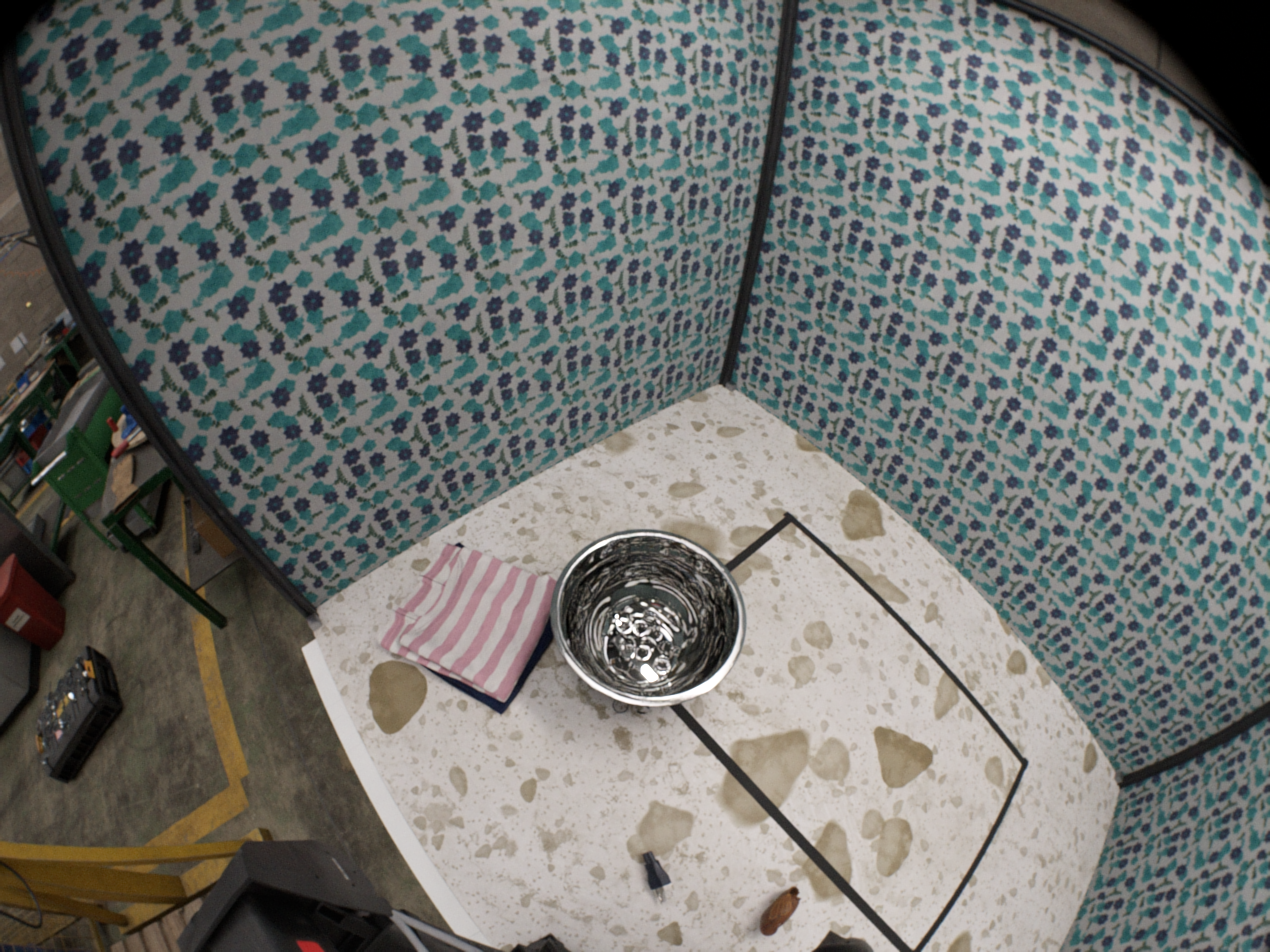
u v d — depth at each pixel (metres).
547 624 0.626
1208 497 0.185
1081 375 0.328
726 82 0.374
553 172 0.399
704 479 0.796
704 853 0.475
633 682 0.594
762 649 0.620
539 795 0.517
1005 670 0.578
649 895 0.449
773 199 0.583
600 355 0.684
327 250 0.325
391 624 0.628
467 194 0.368
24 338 2.255
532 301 0.532
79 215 0.117
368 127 0.250
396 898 0.962
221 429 0.373
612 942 0.417
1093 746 0.469
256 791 1.084
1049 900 0.341
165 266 0.219
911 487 0.706
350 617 0.646
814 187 0.509
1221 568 0.180
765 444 0.854
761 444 0.853
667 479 0.795
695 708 0.577
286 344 0.368
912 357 0.570
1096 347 0.285
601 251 0.530
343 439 0.499
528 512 0.753
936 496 0.666
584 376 0.697
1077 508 0.420
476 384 0.578
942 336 0.503
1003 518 0.559
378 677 0.596
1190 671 0.253
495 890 0.451
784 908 0.396
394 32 0.177
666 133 0.418
